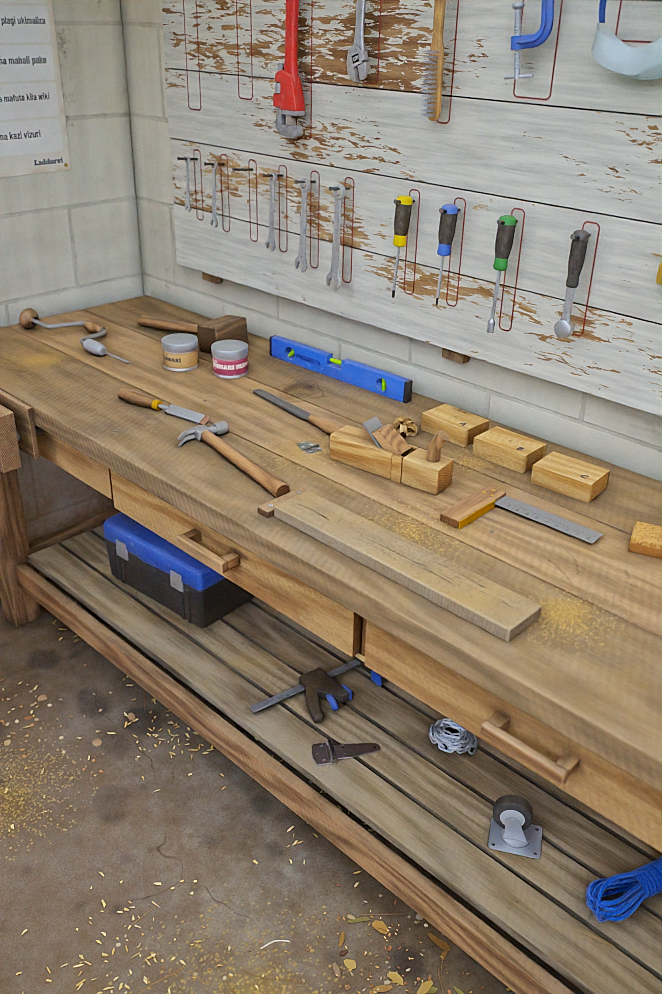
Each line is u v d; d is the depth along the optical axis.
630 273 1.624
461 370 2.030
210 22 2.163
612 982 1.508
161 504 1.833
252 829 2.059
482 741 1.997
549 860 1.721
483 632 1.317
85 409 2.003
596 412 1.820
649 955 1.552
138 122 2.559
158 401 1.996
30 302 2.556
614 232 1.620
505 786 1.883
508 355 1.871
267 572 1.642
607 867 1.710
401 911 1.880
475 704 1.362
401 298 2.025
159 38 2.378
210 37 2.179
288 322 2.389
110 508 3.026
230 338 2.328
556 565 1.479
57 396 2.066
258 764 1.969
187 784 2.173
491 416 2.013
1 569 2.628
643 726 1.150
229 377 2.182
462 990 1.732
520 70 1.644
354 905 1.891
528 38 1.573
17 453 2.032
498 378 1.964
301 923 1.851
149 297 2.767
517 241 1.767
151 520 1.885
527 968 1.550
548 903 1.638
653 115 1.548
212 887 1.922
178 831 2.050
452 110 1.772
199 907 1.879
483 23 1.665
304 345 2.251
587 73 1.559
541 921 1.606
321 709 2.077
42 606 2.797
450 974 1.760
